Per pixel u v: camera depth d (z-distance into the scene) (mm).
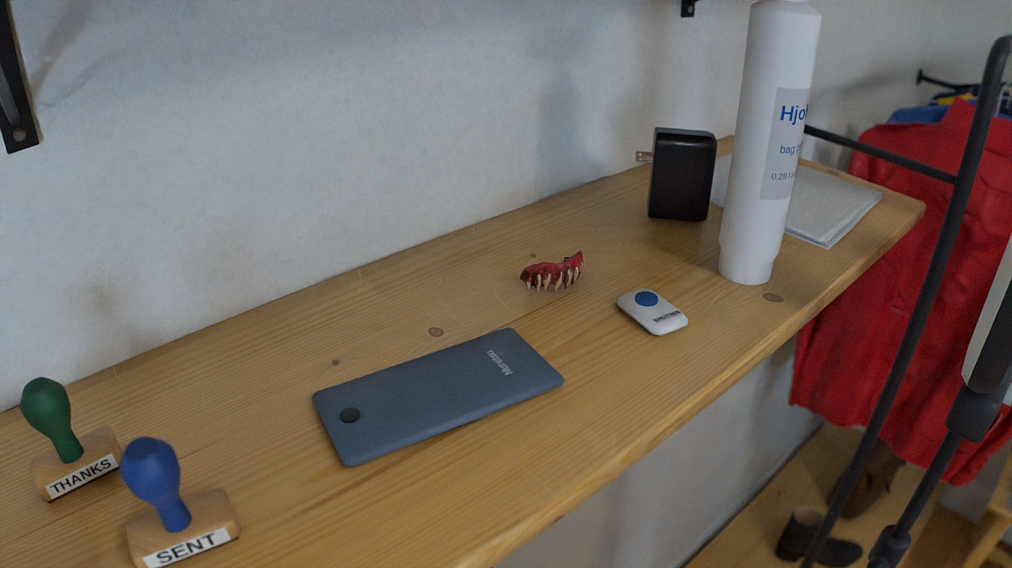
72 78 336
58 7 311
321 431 376
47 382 299
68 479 314
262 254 483
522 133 615
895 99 1347
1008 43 669
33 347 381
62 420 303
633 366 430
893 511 1669
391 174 535
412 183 554
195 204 429
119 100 362
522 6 548
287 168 468
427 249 573
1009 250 351
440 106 538
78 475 318
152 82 373
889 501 1703
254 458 354
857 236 600
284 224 486
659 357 438
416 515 323
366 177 520
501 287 517
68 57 328
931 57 1445
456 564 297
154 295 434
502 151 608
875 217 641
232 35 396
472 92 554
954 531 1719
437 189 575
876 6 1077
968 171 750
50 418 295
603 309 489
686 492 1390
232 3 386
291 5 414
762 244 495
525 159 632
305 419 384
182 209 424
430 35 501
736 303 495
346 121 485
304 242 505
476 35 530
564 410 393
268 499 328
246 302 490
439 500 332
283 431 375
